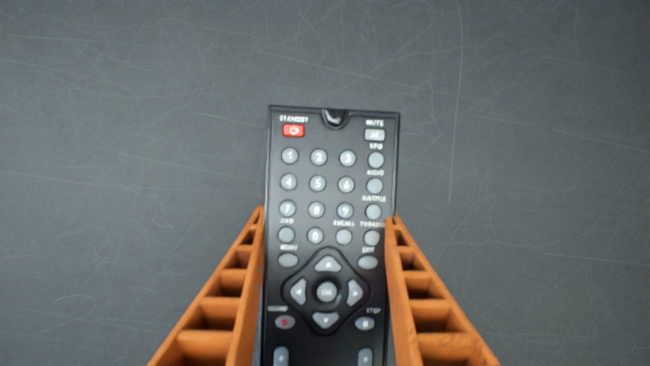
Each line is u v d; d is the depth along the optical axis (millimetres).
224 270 140
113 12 304
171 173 309
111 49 305
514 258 308
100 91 307
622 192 305
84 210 311
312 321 163
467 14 300
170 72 305
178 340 118
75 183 311
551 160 304
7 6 305
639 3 298
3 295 316
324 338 164
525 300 310
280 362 161
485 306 310
